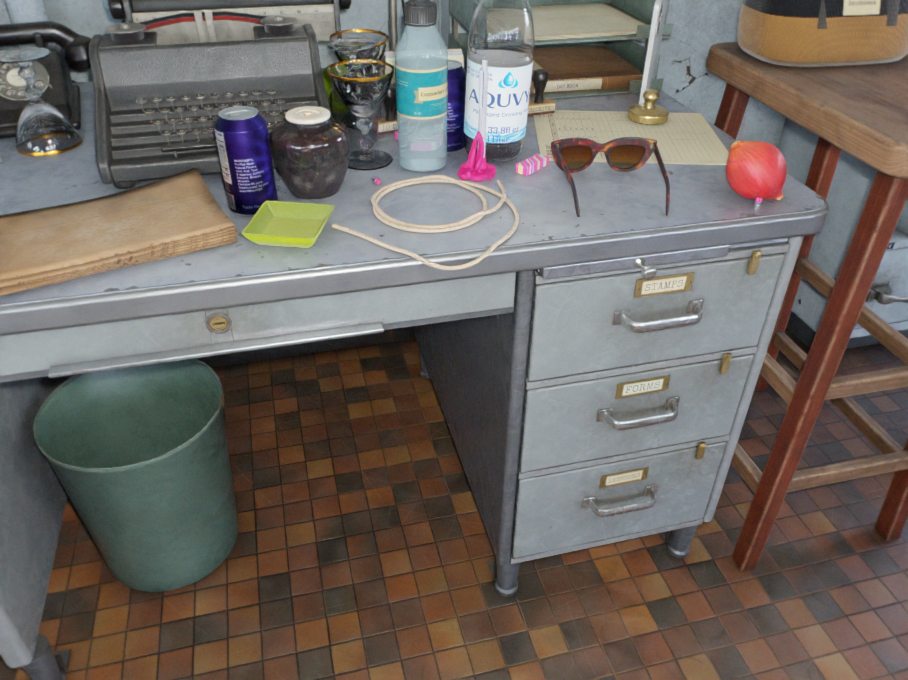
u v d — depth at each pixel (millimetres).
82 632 1265
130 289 771
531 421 1066
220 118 844
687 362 1079
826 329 1116
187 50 1001
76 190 960
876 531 1465
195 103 1031
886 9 1152
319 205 890
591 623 1293
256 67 1028
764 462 1615
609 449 1145
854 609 1322
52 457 1215
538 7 1407
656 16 1152
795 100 1084
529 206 940
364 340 1926
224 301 798
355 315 890
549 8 1401
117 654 1234
